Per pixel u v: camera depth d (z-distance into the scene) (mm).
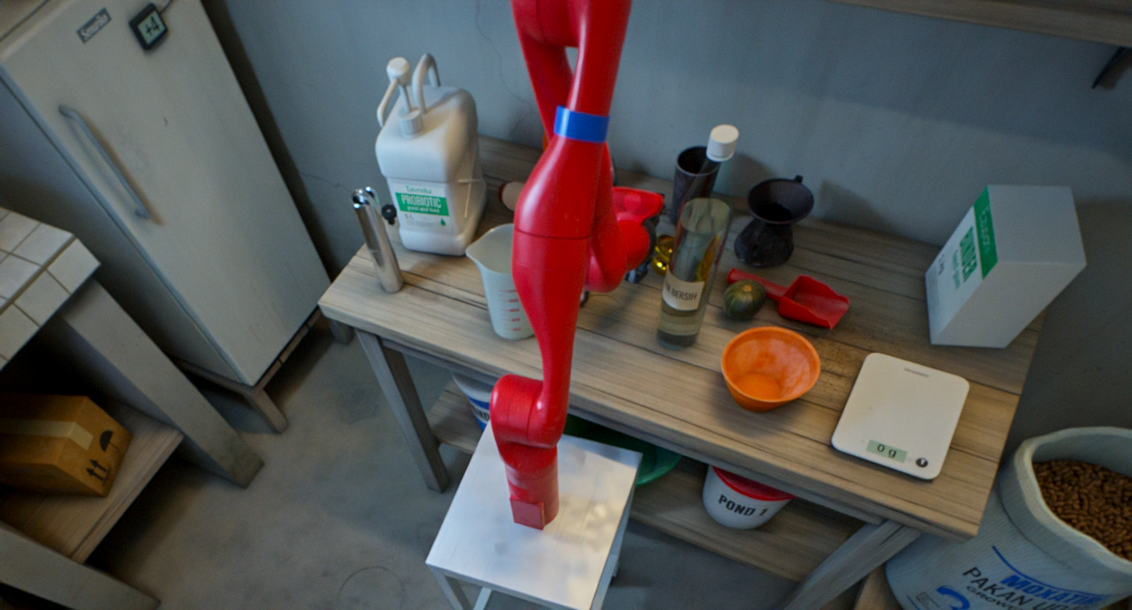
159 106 1208
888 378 932
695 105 1030
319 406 2014
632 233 843
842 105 932
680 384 989
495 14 1054
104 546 1898
